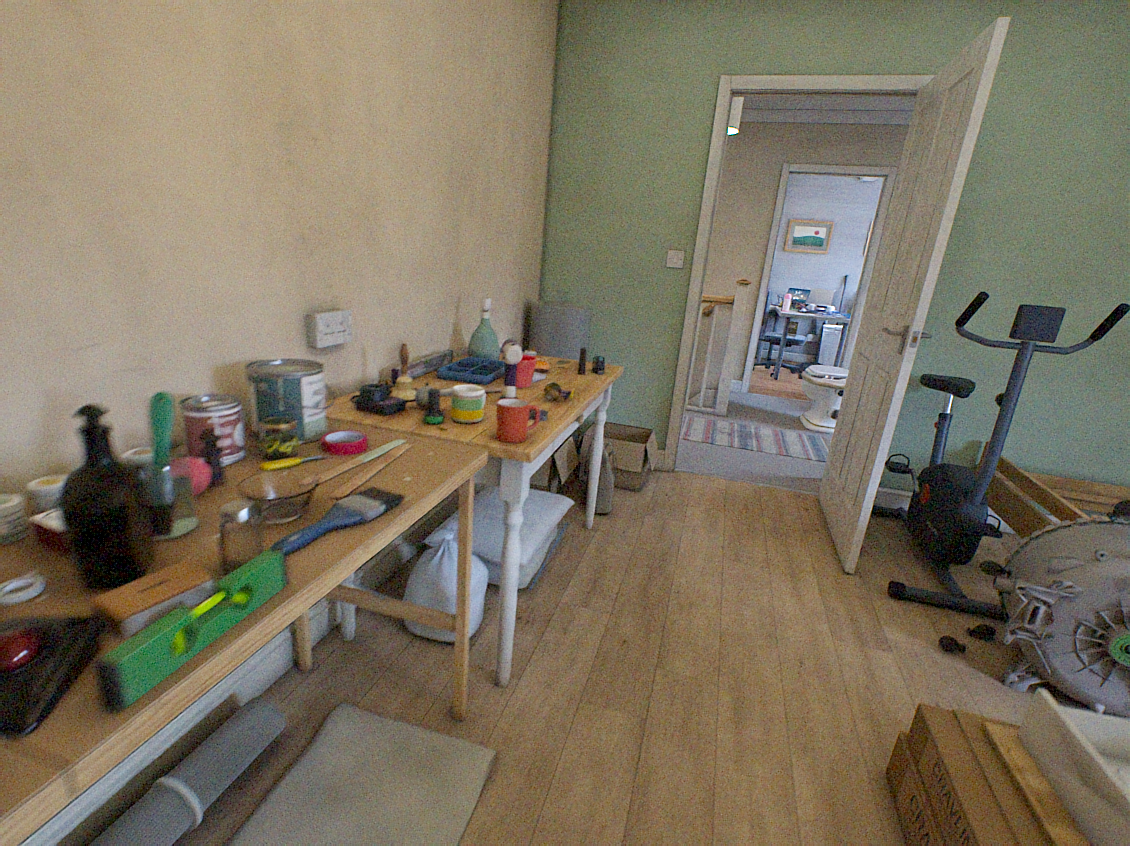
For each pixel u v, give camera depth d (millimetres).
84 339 976
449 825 1219
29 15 832
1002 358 2706
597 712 1558
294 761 1344
